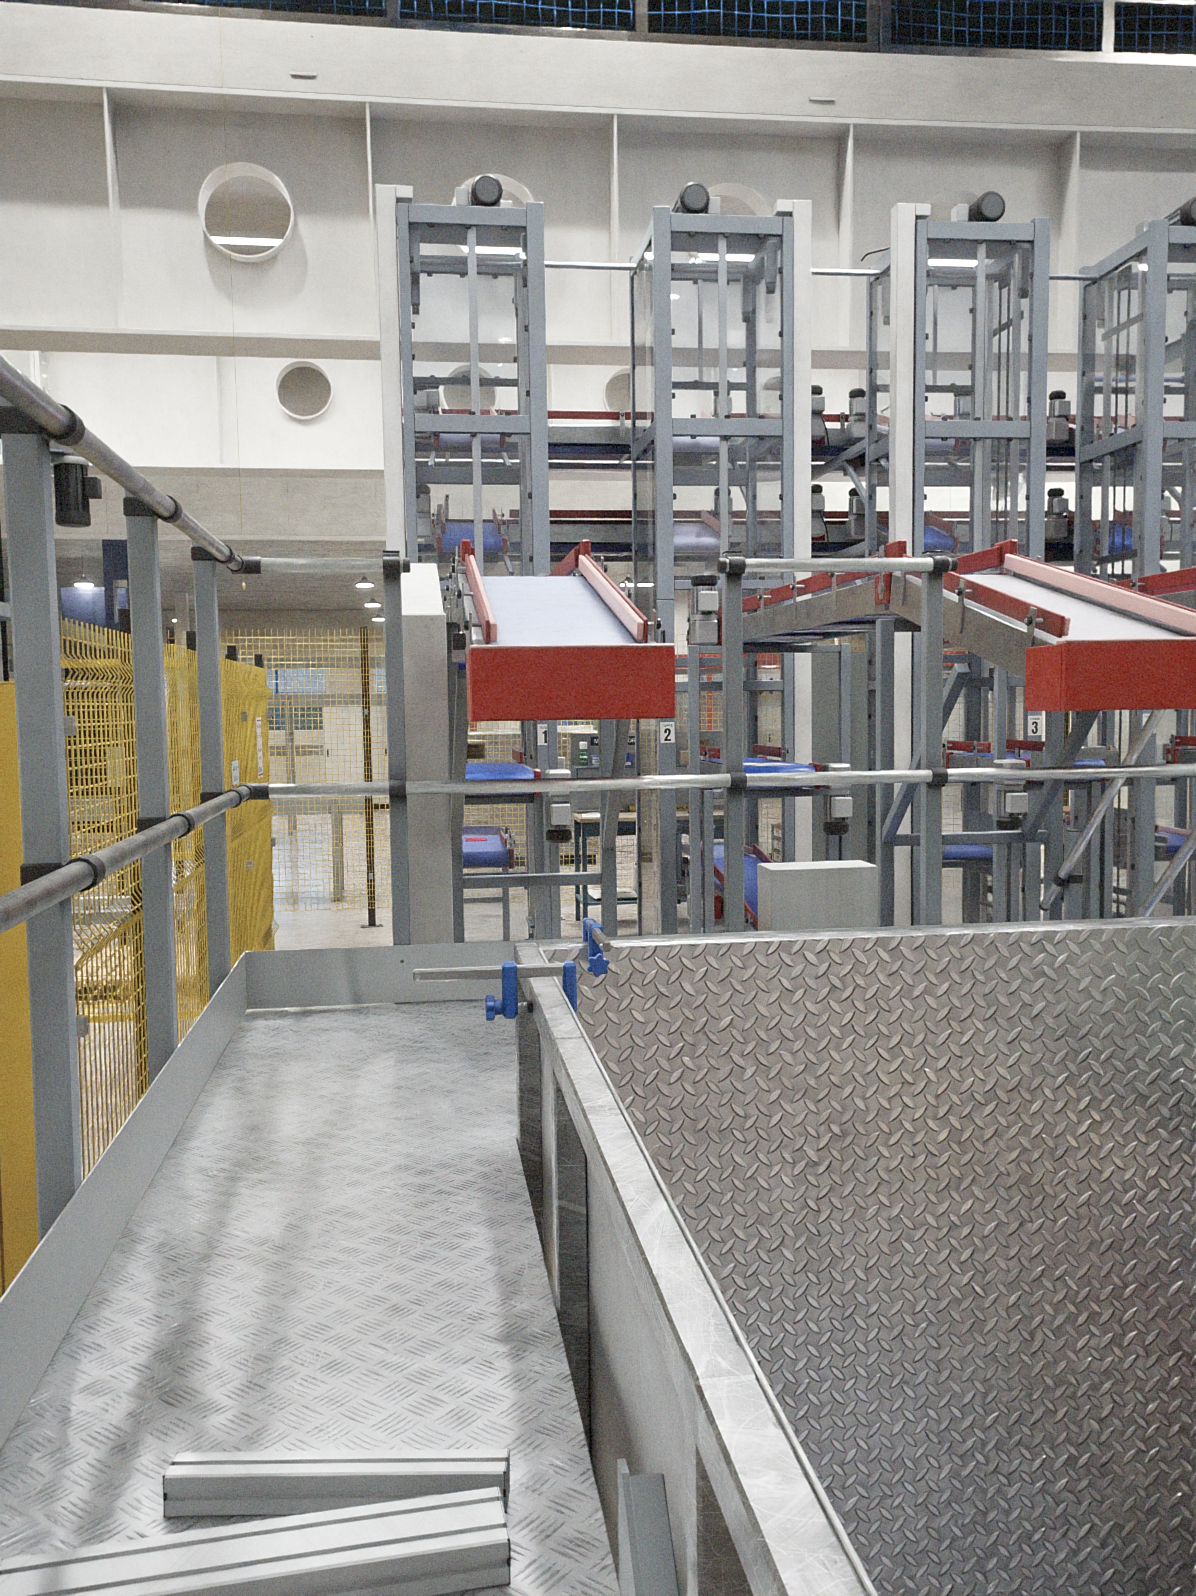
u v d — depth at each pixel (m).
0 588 6.241
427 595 4.020
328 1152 2.291
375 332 10.408
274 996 3.377
